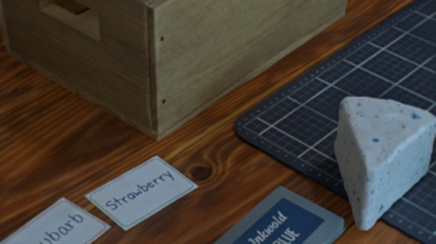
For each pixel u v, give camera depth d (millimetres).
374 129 743
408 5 1060
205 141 840
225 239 710
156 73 789
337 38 1001
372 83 921
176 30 786
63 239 727
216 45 846
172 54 795
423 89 914
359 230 745
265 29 906
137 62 799
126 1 769
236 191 782
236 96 903
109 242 727
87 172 799
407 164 746
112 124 859
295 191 784
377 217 745
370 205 719
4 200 766
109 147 830
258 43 907
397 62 955
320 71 937
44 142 834
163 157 819
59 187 782
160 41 773
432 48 980
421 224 747
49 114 870
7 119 862
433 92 909
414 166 763
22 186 782
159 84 798
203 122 865
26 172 798
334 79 925
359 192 726
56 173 797
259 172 804
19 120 861
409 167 751
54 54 890
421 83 923
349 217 758
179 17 781
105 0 789
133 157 818
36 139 837
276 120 864
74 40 853
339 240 735
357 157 734
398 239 737
